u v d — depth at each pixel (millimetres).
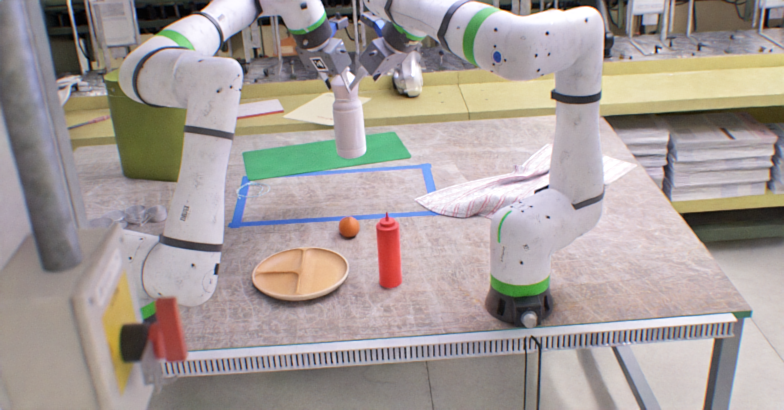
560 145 1845
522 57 1609
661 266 2044
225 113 1710
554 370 3048
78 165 2823
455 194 2457
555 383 2981
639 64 3586
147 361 684
